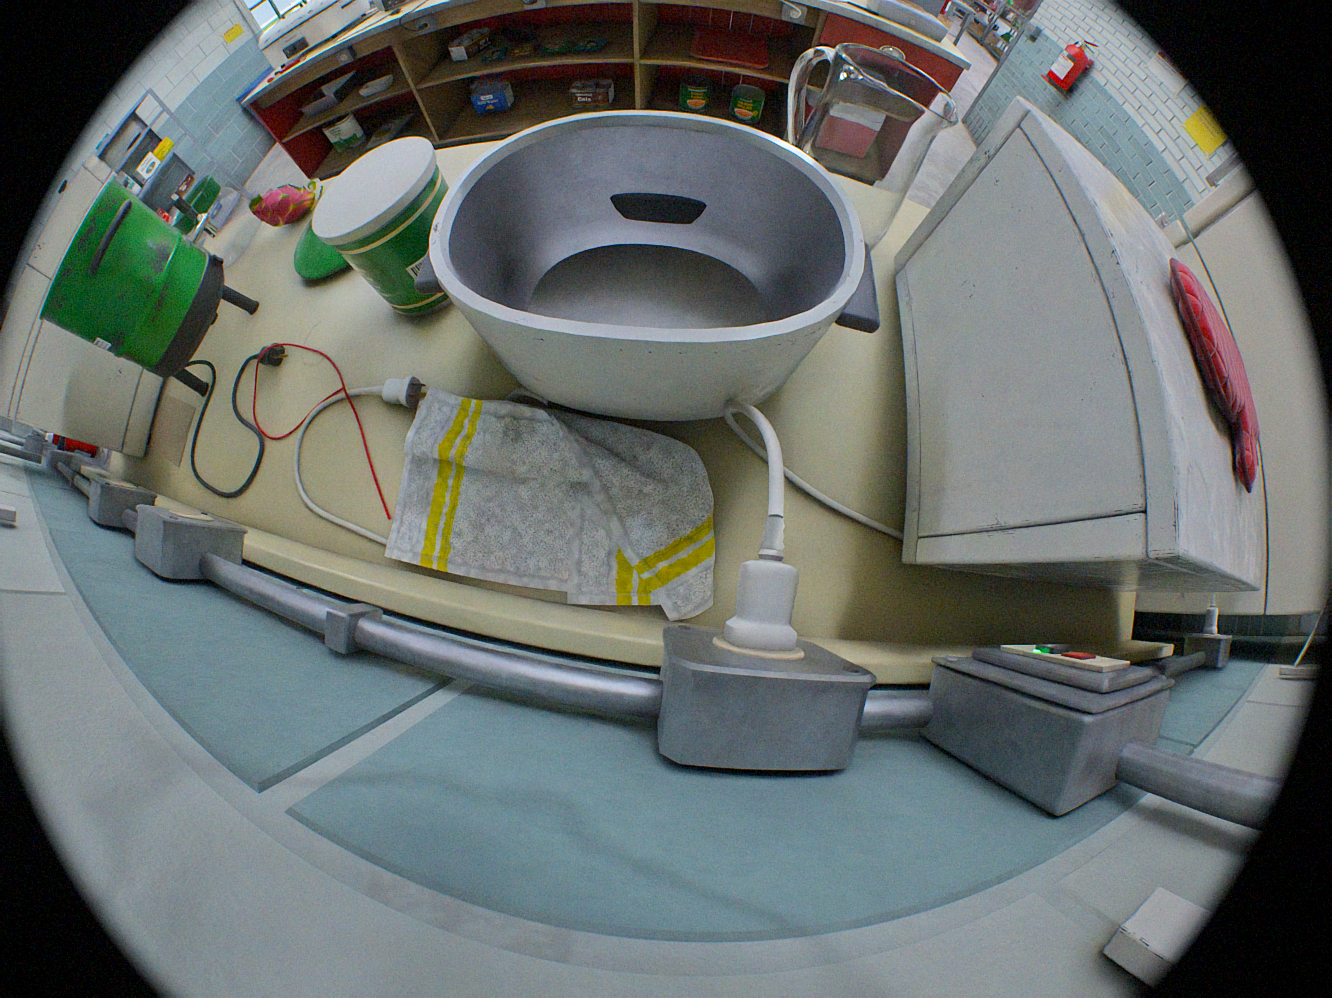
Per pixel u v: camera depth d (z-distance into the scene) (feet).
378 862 0.186
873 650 0.998
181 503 1.161
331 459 1.224
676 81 4.579
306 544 1.192
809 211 0.843
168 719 0.179
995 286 0.723
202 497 1.205
